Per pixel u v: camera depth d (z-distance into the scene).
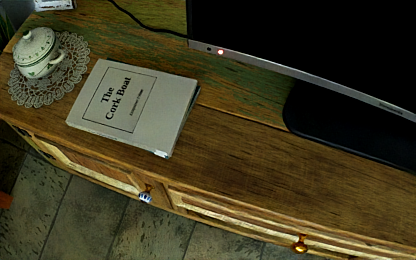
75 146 0.490
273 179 0.472
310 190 0.465
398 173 0.478
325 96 0.520
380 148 0.480
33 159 1.038
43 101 0.519
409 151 0.479
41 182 1.003
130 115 0.479
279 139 0.501
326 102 0.515
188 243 0.940
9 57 0.571
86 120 0.474
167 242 0.937
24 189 0.987
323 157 0.489
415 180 0.472
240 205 0.461
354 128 0.495
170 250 0.927
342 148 0.483
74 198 0.985
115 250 0.918
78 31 0.598
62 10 0.630
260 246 0.938
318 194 0.462
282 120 0.516
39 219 0.945
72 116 0.476
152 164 0.477
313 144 0.498
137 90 0.499
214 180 0.469
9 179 1.000
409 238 0.427
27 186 0.993
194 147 0.491
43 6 0.618
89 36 0.591
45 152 0.790
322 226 0.442
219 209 0.553
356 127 0.496
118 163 0.480
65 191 0.995
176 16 0.615
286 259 0.920
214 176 0.472
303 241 0.530
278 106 0.527
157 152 0.466
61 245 0.912
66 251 0.905
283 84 0.547
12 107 0.517
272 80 0.550
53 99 0.523
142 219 0.966
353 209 0.451
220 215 0.591
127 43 0.582
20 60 0.468
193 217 0.847
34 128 0.500
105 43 0.582
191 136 0.499
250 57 0.475
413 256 0.463
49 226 0.937
